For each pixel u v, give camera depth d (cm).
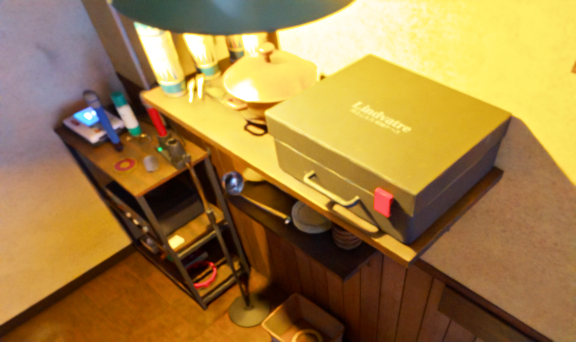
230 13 32.5
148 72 167.2
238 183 141.0
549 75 67.9
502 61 71.4
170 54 93.4
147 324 223.7
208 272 232.5
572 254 88.0
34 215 197.1
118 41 167.0
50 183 194.5
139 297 233.8
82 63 177.5
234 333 220.8
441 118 74.0
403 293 147.5
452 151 68.5
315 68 96.5
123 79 187.8
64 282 228.4
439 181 66.7
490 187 84.4
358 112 74.8
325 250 126.5
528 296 105.6
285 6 33.2
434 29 75.7
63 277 226.3
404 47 82.3
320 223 128.5
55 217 205.0
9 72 161.1
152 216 167.6
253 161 86.8
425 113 74.9
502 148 82.5
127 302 231.8
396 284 146.5
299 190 81.7
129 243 246.4
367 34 86.0
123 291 236.1
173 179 199.3
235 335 220.1
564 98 68.6
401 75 82.5
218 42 122.4
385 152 68.3
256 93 85.6
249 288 237.6
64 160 193.4
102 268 241.7
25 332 220.5
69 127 175.9
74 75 177.7
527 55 68.1
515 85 72.6
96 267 238.3
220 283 229.4
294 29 98.8
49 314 227.0
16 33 156.3
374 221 74.8
